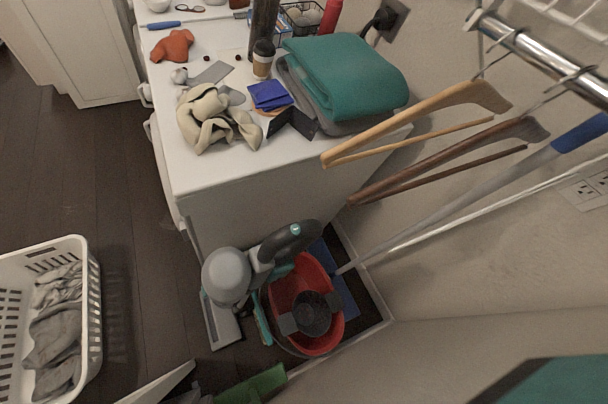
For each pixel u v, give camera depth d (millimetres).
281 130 686
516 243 667
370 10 925
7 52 2242
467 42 663
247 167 609
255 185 659
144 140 1810
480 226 743
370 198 372
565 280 592
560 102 531
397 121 386
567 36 500
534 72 557
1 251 1326
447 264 876
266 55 714
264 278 560
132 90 1946
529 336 552
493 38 334
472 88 381
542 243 616
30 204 1481
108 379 1077
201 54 854
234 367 1132
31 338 1131
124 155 1725
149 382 1082
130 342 1154
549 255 609
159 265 1348
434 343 747
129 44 1755
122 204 1525
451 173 445
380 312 1296
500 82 618
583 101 501
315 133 640
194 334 1189
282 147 652
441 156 343
